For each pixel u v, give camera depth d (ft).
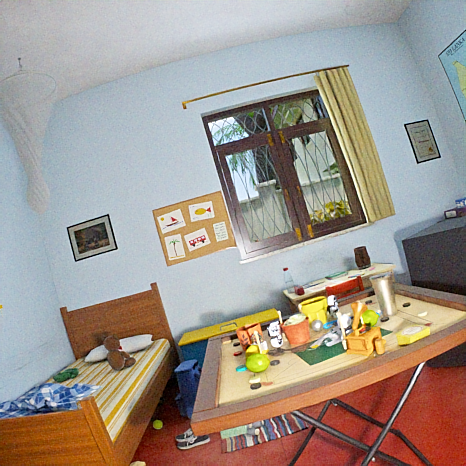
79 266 10.695
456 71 8.998
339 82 10.477
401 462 3.184
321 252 10.744
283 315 10.671
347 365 2.998
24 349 7.929
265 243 11.059
